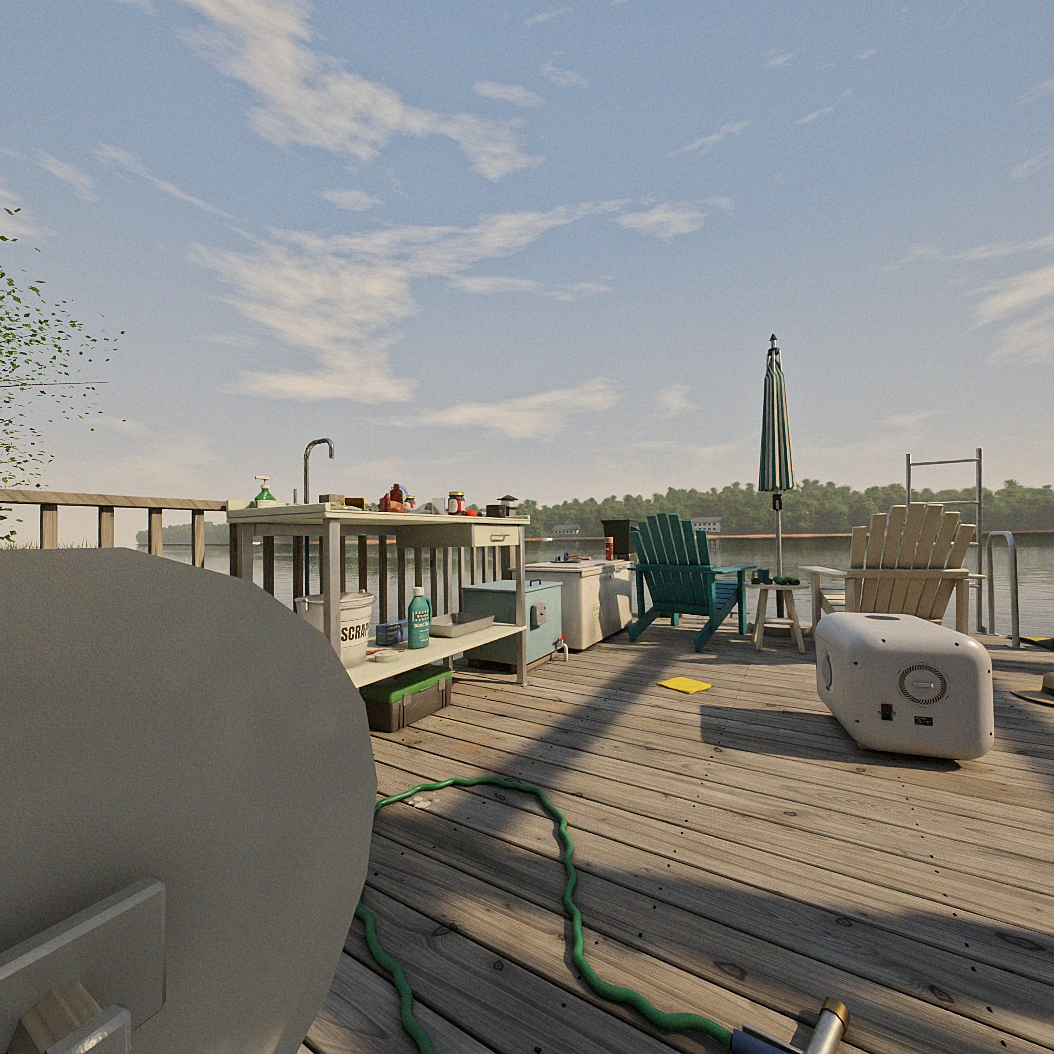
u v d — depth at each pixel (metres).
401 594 2.636
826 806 1.376
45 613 0.206
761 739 1.832
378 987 0.843
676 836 1.250
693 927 0.960
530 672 2.785
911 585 2.807
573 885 1.060
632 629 3.525
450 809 1.391
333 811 0.328
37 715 0.203
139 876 0.233
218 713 0.266
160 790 0.241
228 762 0.270
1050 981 0.834
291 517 1.581
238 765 0.274
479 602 2.869
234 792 0.272
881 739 1.624
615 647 3.373
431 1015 0.792
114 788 0.225
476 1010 0.798
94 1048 0.164
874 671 1.632
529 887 1.077
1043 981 0.836
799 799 1.414
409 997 0.804
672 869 1.127
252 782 0.281
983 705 1.536
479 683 2.592
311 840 0.313
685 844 1.217
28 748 0.201
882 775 1.547
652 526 3.488
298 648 0.308
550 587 3.022
